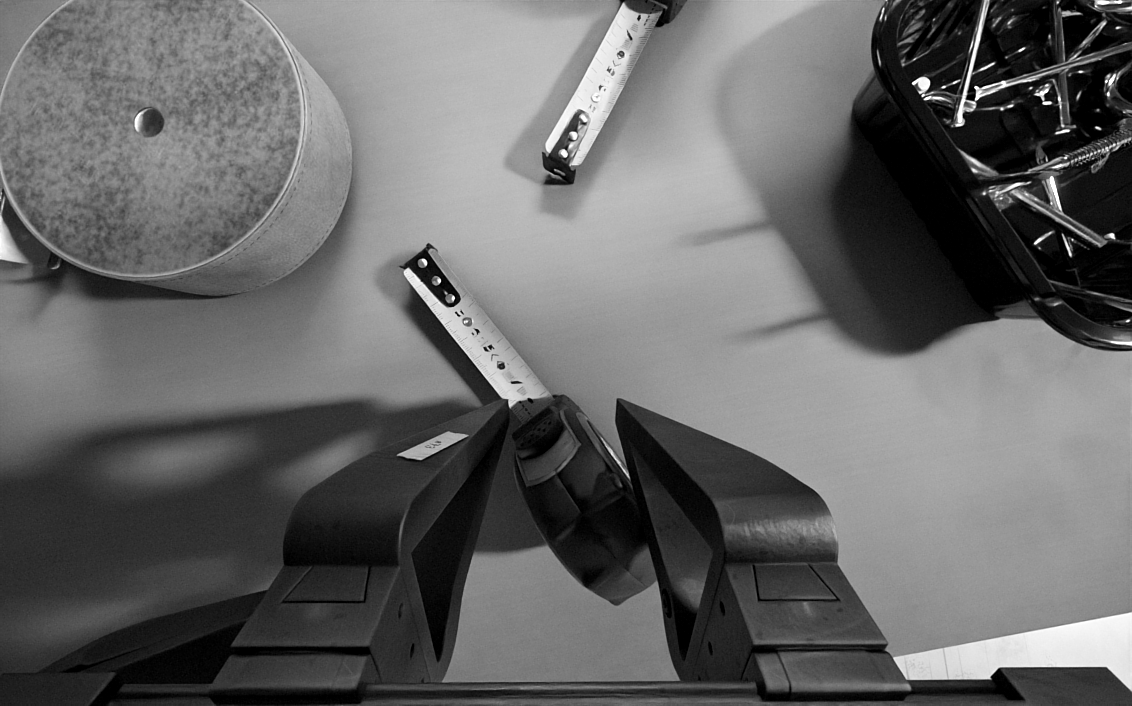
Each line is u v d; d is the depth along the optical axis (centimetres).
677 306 18.8
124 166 15.3
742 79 19.3
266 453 18.8
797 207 18.9
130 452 18.9
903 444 18.4
